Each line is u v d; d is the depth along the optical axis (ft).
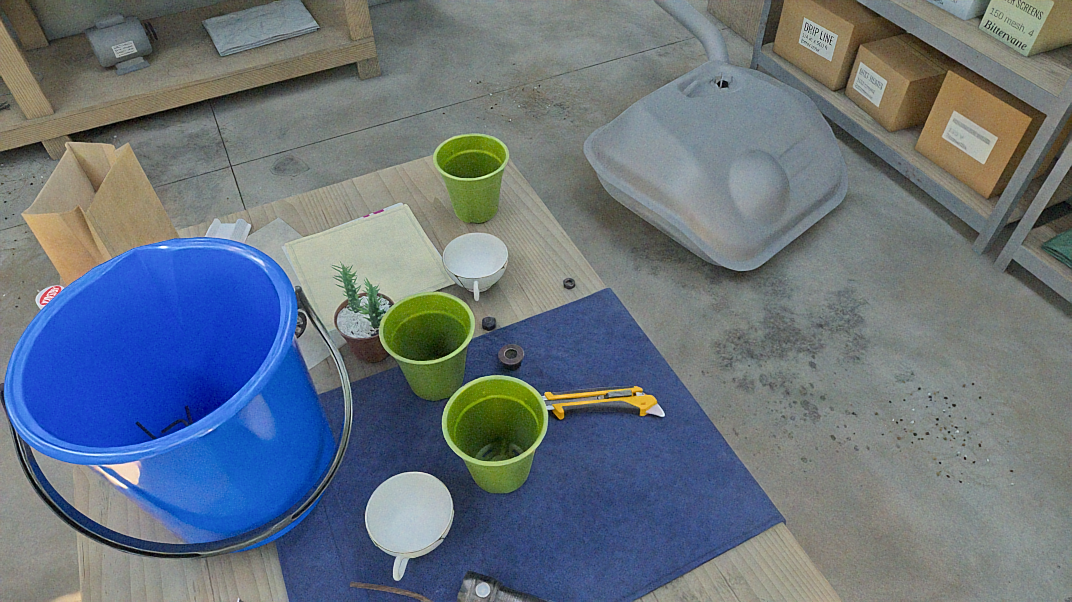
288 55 9.579
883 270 7.615
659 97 7.611
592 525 2.836
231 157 9.122
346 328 3.269
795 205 7.509
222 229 4.009
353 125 9.519
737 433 6.367
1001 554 5.616
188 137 9.420
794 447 6.265
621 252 7.870
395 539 2.777
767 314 7.253
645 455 3.033
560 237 3.931
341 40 9.806
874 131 8.543
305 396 2.633
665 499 2.901
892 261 7.698
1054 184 6.744
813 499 5.946
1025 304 7.269
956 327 7.094
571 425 3.135
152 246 2.659
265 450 2.461
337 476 2.998
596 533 2.814
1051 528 5.744
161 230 3.248
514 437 3.035
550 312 3.560
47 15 9.851
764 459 6.195
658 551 2.762
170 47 9.778
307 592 2.688
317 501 2.902
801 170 7.612
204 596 2.702
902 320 7.166
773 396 6.612
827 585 2.682
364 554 2.778
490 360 3.374
